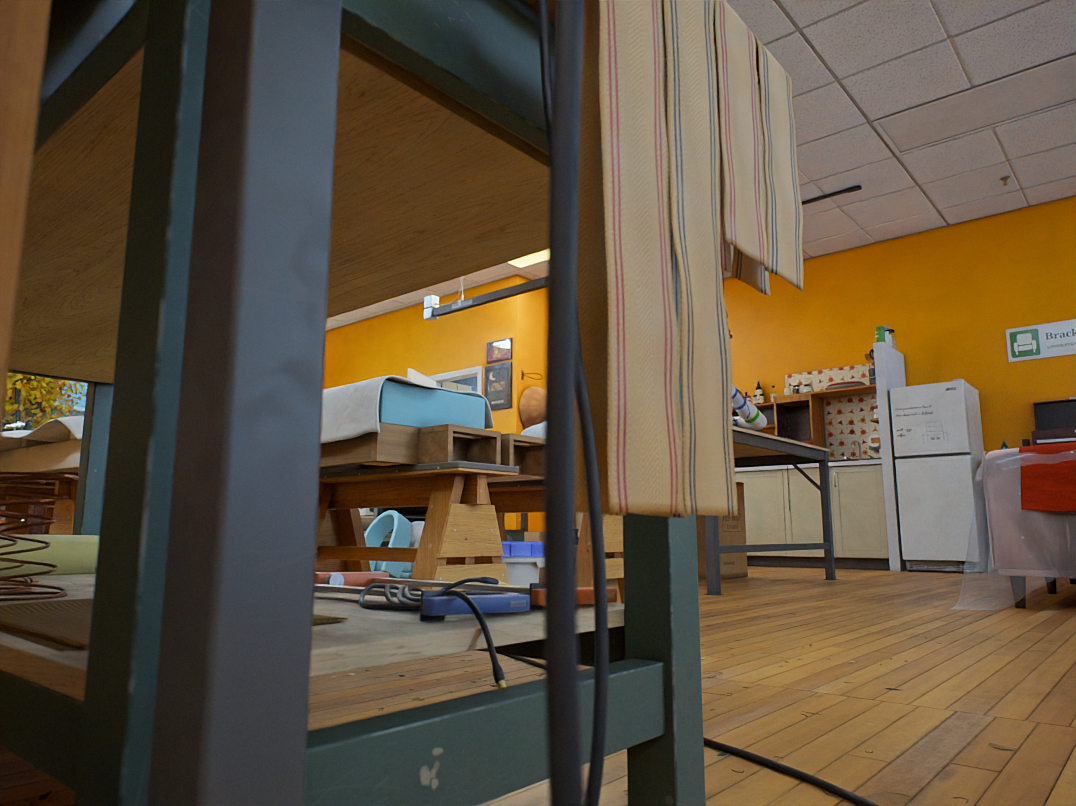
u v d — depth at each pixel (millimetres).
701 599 3458
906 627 2432
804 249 7253
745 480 7010
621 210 523
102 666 400
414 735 519
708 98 648
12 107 275
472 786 555
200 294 355
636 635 796
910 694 1420
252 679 321
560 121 240
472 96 662
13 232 271
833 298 7278
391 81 641
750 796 869
